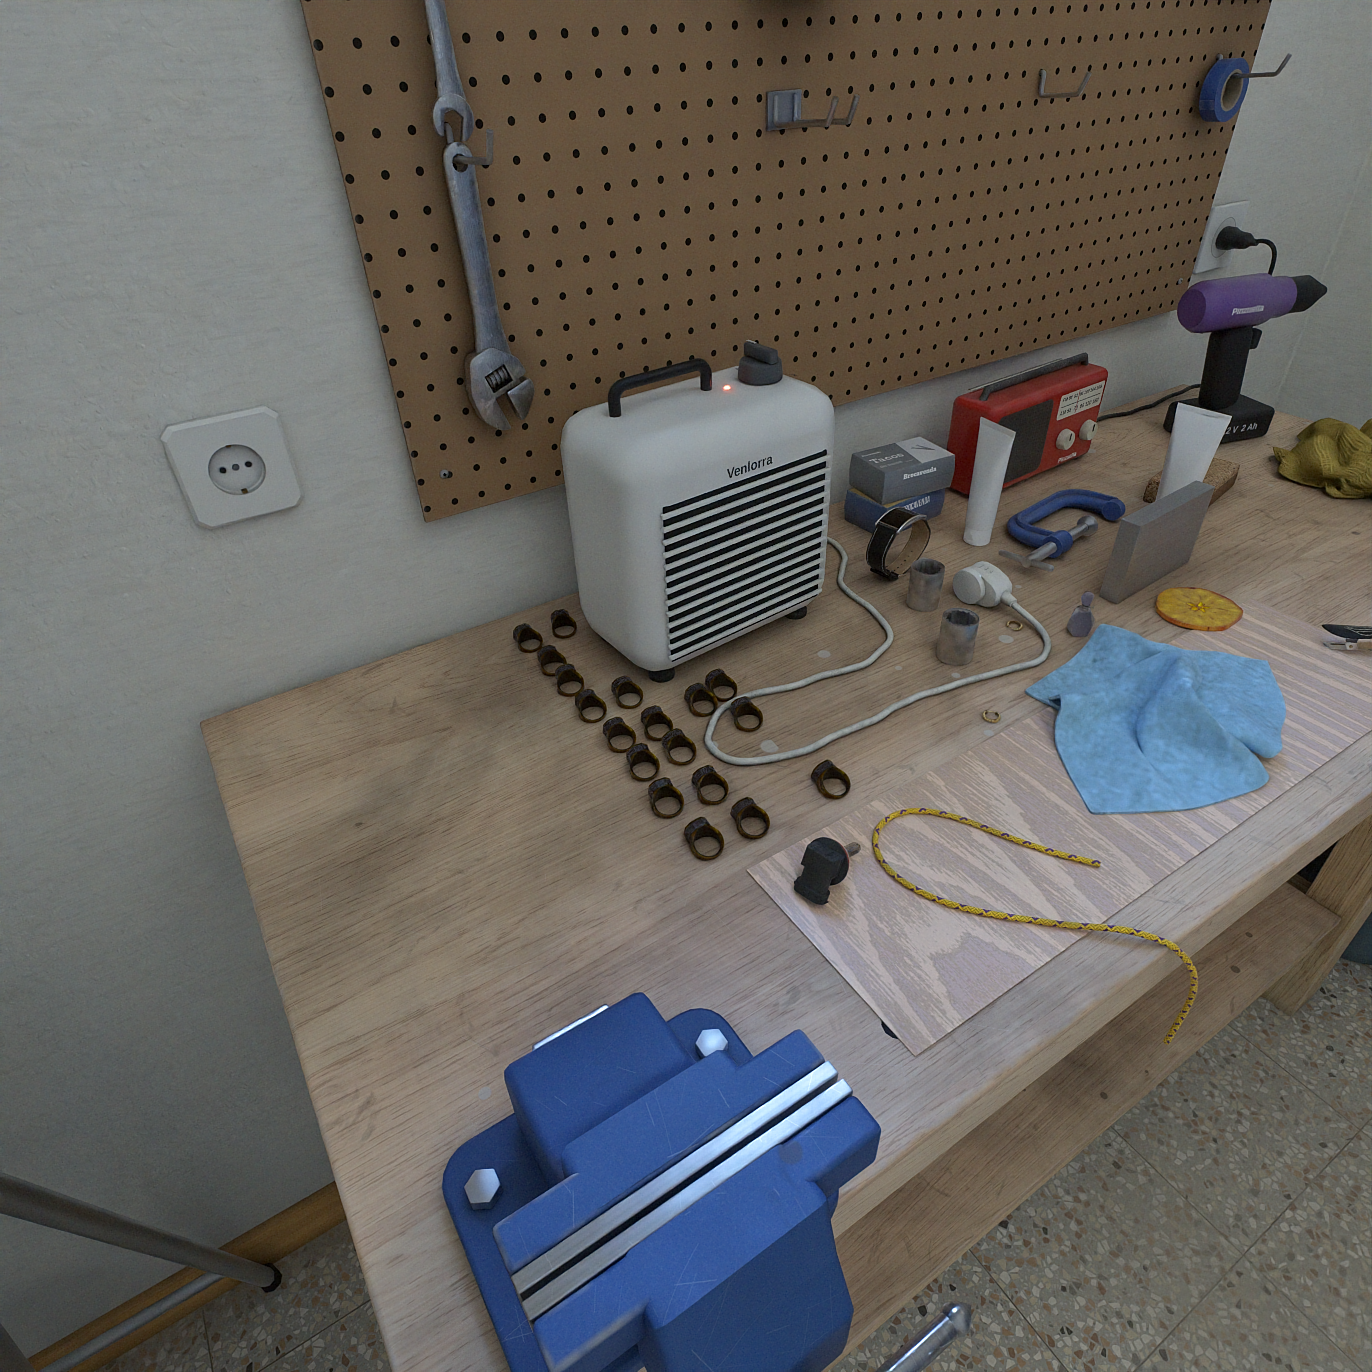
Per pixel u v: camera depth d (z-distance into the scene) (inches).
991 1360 43.08
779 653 31.74
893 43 31.04
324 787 26.91
